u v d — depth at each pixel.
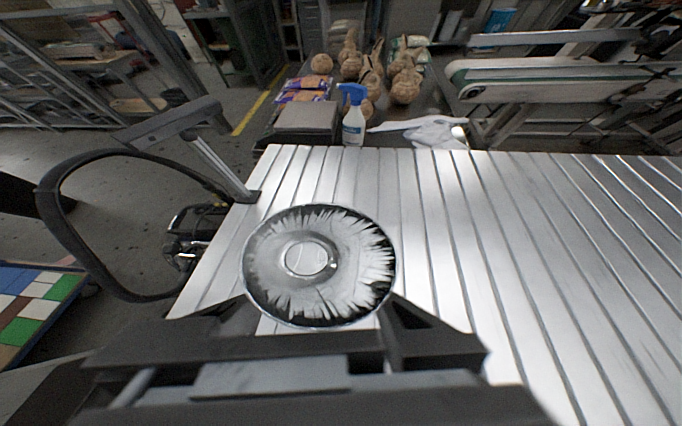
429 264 0.420
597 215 0.461
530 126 1.848
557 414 0.271
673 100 0.780
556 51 2.107
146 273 1.178
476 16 2.967
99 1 3.249
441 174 0.567
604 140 1.662
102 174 1.797
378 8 1.604
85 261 0.468
